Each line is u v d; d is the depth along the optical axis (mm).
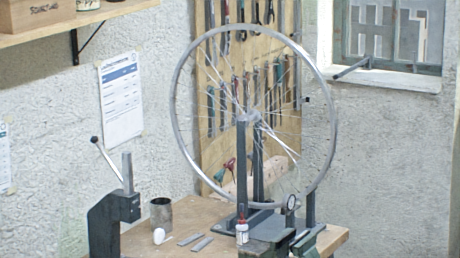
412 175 4116
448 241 4127
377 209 4254
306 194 3155
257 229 3253
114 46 3113
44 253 2970
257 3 3739
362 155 4214
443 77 3928
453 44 3865
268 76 3904
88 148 3073
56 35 2871
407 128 4070
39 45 2815
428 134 4027
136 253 3121
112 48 3106
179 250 3136
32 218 2898
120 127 3191
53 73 2883
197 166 3374
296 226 3272
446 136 3989
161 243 3190
